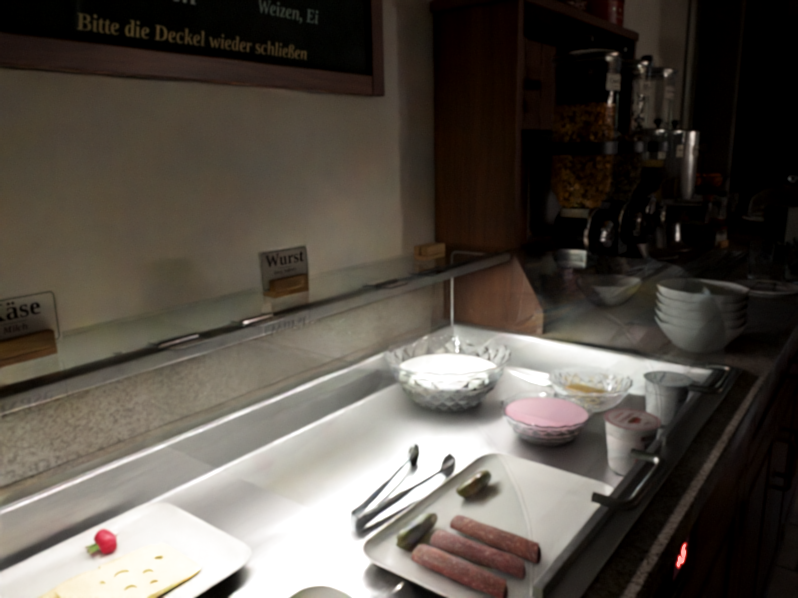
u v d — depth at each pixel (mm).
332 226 1145
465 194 1332
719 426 855
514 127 1238
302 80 1016
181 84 876
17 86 716
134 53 794
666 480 721
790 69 5059
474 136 1294
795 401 1695
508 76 1226
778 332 1270
